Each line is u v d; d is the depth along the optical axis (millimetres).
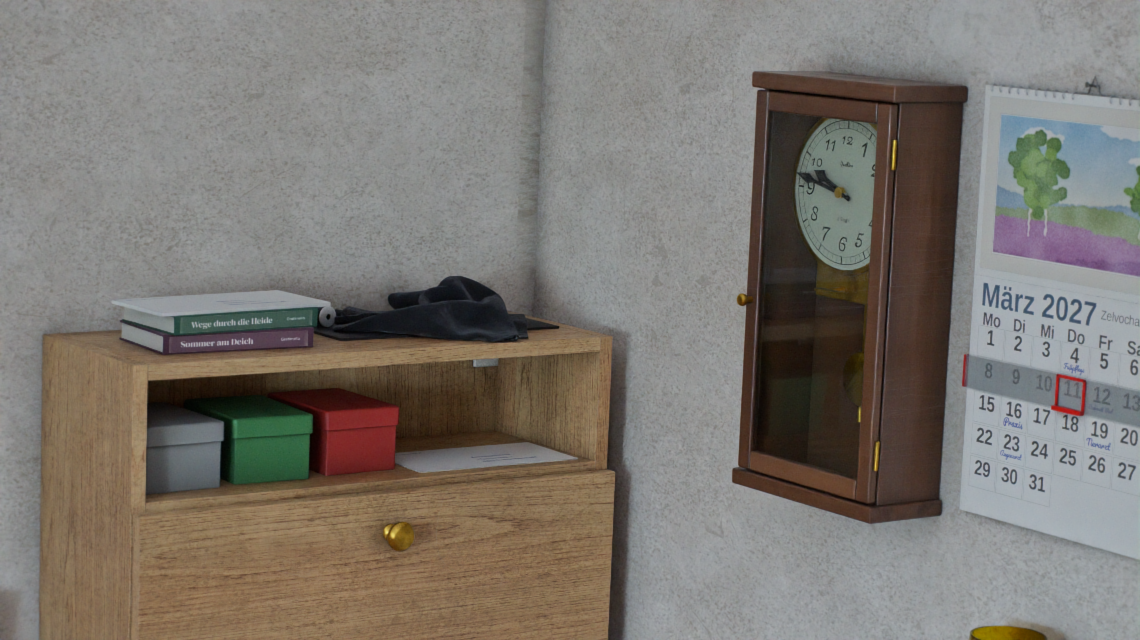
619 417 3308
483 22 3347
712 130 3131
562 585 3217
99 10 3050
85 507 2989
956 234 2803
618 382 3306
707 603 3180
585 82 3334
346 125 3256
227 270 3190
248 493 2977
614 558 3330
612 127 3292
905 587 2893
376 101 3275
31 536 3092
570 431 3285
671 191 3201
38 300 3056
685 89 3169
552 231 3408
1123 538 2618
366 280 3302
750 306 2929
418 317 3147
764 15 3043
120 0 3063
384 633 3081
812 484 2857
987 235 2754
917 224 2770
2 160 3008
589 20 3321
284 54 3194
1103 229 2621
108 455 2934
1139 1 2579
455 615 3134
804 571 3031
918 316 2788
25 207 3031
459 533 3121
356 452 3109
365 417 3106
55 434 3046
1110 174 2610
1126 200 2594
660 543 3251
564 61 3369
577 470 3231
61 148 3047
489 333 3153
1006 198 2729
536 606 3199
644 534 3277
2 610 3083
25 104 3014
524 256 3432
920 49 2835
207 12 3128
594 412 3242
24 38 3003
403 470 3140
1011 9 2722
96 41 3053
